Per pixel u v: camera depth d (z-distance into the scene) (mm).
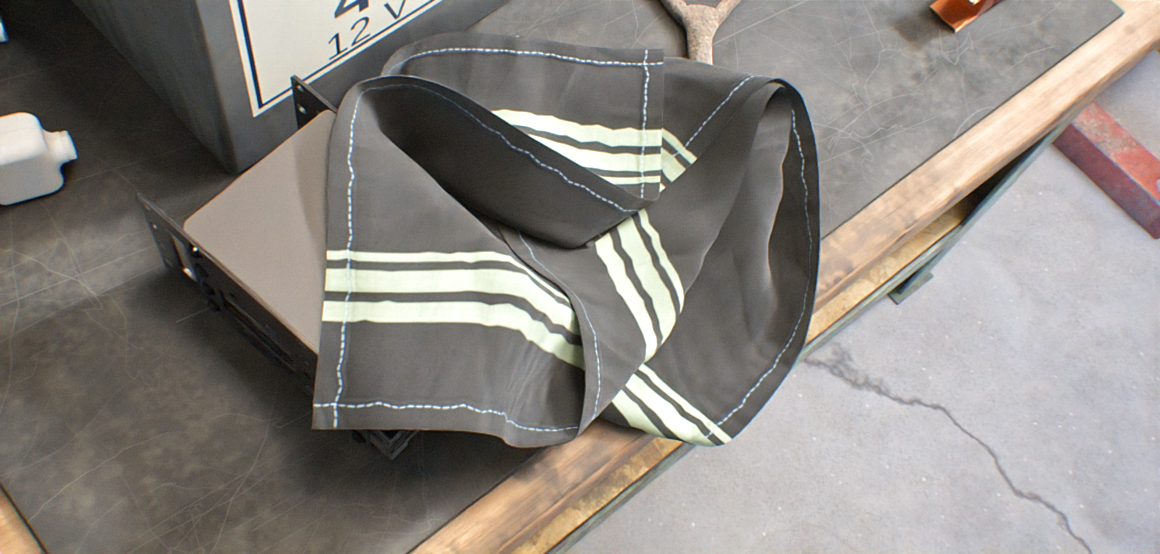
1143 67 1594
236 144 483
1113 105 1561
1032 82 585
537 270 479
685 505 1258
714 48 566
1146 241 1478
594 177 488
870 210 544
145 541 437
